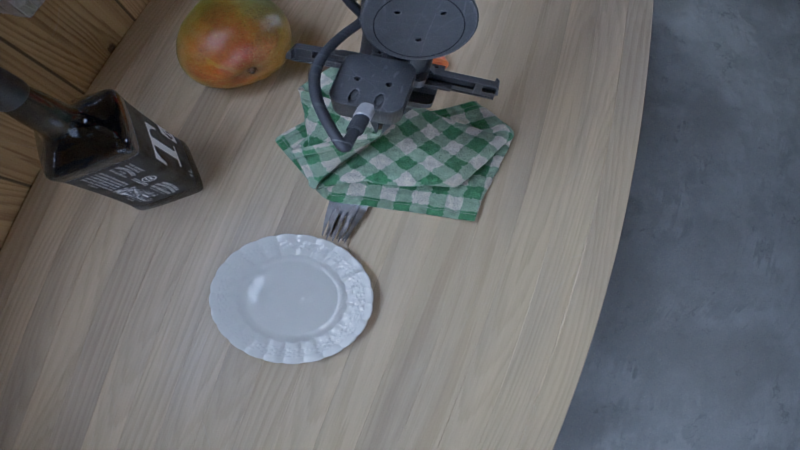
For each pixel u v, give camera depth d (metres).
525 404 0.435
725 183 1.446
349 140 0.240
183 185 0.448
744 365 1.287
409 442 0.424
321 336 0.441
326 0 0.555
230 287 0.450
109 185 0.379
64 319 0.448
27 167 0.473
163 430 0.422
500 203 0.488
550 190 0.493
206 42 0.416
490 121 0.494
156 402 0.429
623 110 0.520
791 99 1.545
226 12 0.416
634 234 1.395
